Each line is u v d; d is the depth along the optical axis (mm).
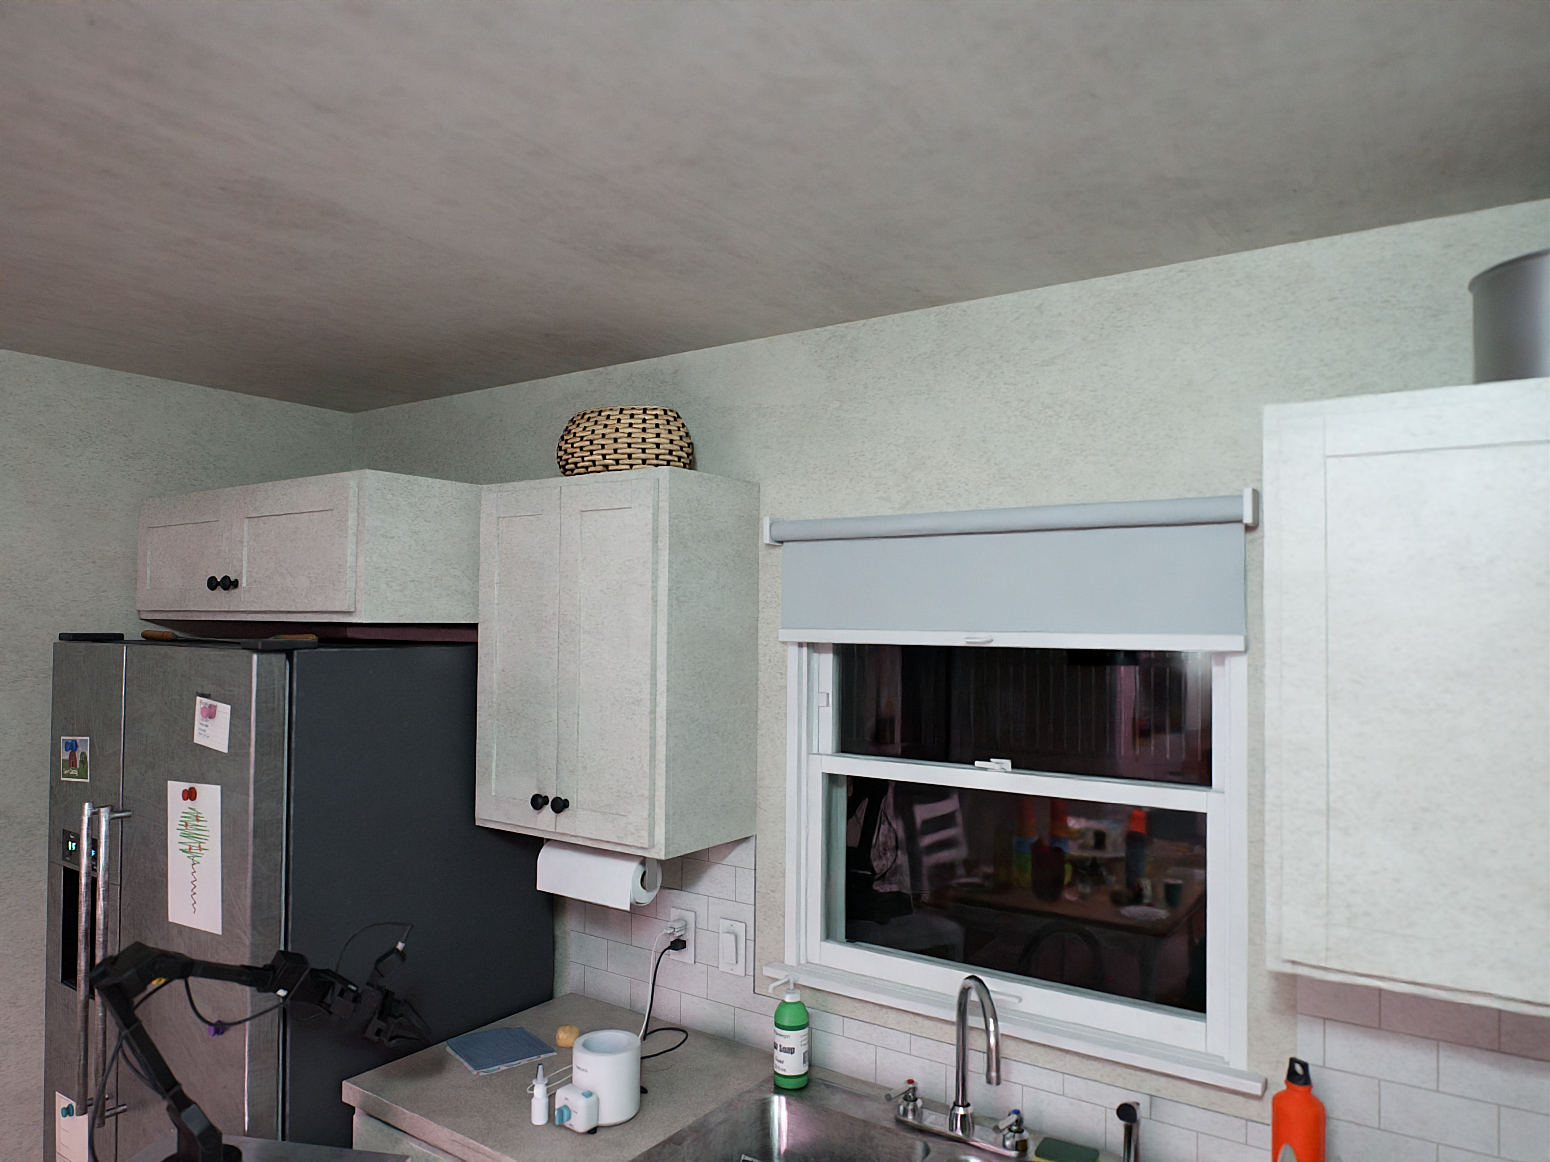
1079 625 1818
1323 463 1337
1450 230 1535
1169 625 1730
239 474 2849
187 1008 2003
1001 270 1810
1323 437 1338
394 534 2134
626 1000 2417
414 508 2175
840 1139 1902
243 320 2149
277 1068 1924
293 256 1764
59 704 2385
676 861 2343
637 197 1510
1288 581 1356
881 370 2089
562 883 2210
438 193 1499
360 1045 2066
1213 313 1727
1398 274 1573
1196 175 1414
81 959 2152
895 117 1262
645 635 1997
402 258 1773
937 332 2020
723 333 2227
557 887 2218
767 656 2227
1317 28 1057
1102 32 1072
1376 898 1293
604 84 1189
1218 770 1765
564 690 2119
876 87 1191
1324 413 1356
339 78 1176
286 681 1962
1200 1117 1690
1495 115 1229
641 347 2348
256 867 1897
